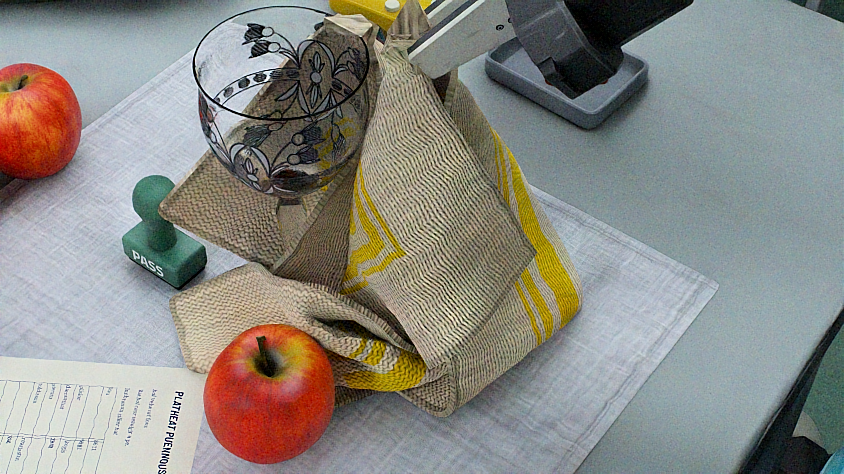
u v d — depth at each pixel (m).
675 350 0.752
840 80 0.910
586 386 0.733
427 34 0.618
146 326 0.755
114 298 0.768
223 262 0.787
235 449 0.668
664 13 0.575
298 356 0.669
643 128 0.874
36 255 0.788
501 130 0.870
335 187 0.684
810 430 1.573
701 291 0.780
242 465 0.694
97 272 0.780
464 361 0.694
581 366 0.742
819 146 0.866
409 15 0.620
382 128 0.644
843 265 0.797
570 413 0.720
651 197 0.832
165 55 0.914
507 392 0.728
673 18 0.952
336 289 0.749
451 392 0.697
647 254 0.798
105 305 0.764
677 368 0.743
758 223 0.819
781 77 0.911
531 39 0.563
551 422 0.716
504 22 0.612
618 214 0.822
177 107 0.877
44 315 0.758
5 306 0.762
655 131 0.872
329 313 0.688
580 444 0.707
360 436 0.708
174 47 0.920
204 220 0.744
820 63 0.922
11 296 0.767
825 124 0.880
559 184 0.838
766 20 0.952
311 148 0.625
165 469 0.691
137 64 0.907
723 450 0.708
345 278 0.738
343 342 0.690
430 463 0.697
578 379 0.736
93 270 0.781
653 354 0.748
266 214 0.761
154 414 0.714
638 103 0.890
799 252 0.803
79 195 0.821
